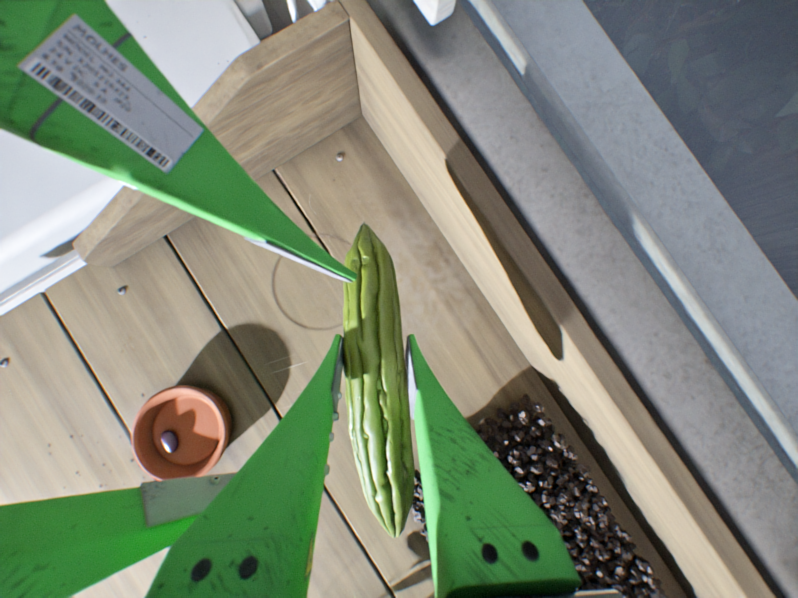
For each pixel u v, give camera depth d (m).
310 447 0.107
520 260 0.198
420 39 0.221
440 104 0.229
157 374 0.282
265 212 0.099
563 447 0.240
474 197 0.199
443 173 0.216
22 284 0.354
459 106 0.219
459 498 0.094
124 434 0.277
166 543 0.100
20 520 0.084
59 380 0.279
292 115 0.250
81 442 0.276
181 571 0.075
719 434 0.209
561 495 0.241
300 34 0.203
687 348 0.213
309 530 0.091
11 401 0.276
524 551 0.082
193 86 0.311
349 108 0.283
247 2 0.341
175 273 0.288
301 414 0.119
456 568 0.079
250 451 0.280
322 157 0.300
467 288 0.296
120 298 0.285
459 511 0.090
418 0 0.180
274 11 0.507
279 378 0.285
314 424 0.116
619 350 0.212
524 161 0.218
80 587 0.085
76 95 0.064
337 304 0.291
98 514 0.094
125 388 0.280
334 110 0.274
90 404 0.278
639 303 0.214
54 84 0.061
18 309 0.282
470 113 0.219
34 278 0.355
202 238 0.291
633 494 0.252
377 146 0.303
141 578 0.270
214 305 0.288
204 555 0.078
